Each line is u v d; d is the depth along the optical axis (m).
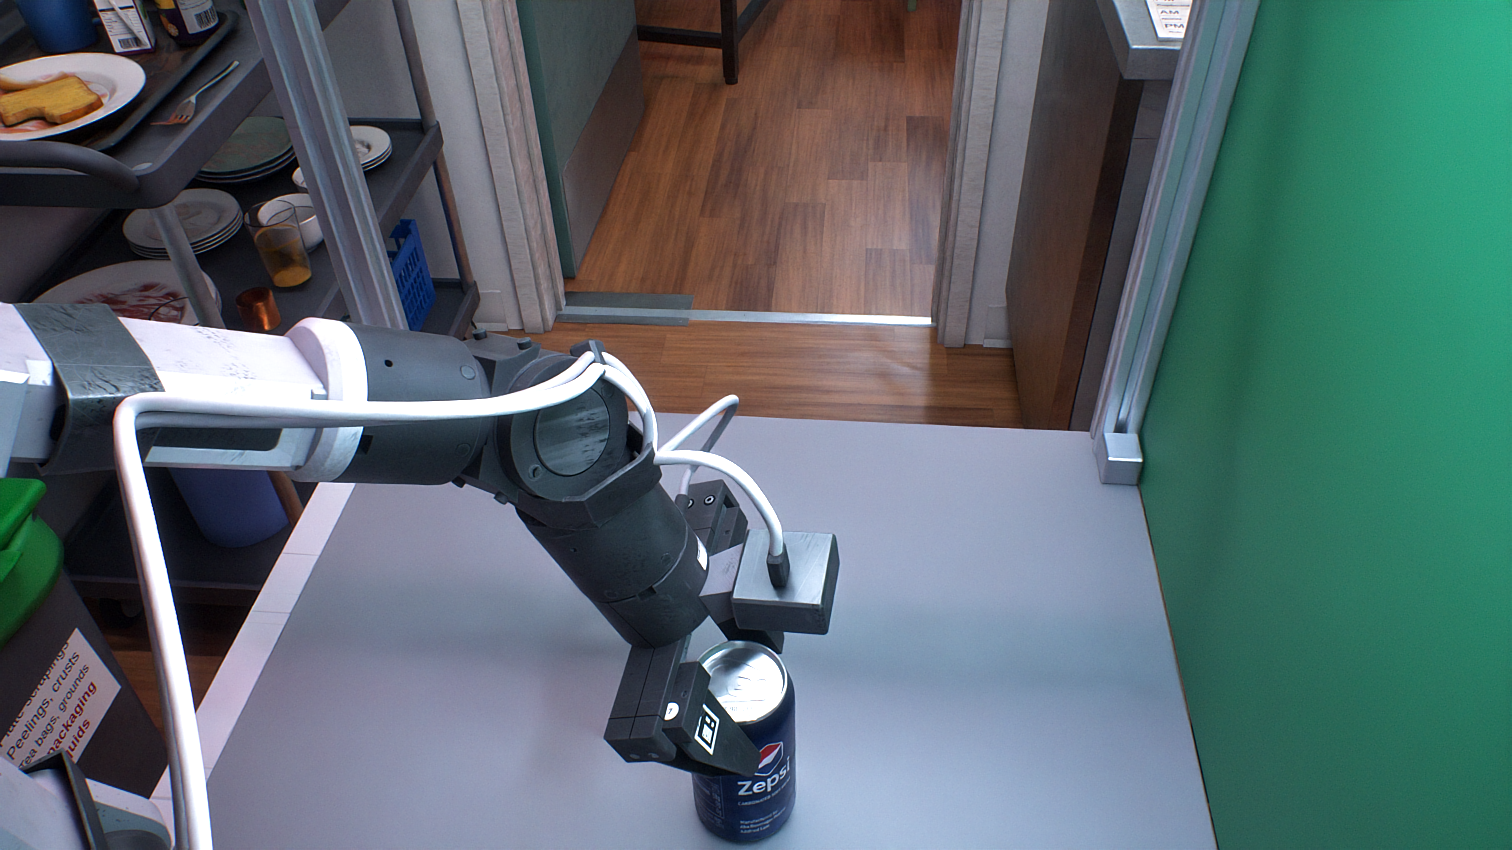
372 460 0.392
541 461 0.434
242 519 1.712
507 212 2.182
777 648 0.609
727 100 3.152
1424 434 0.427
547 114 2.252
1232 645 0.627
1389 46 0.471
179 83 1.390
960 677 0.725
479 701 0.722
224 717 0.722
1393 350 0.455
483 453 0.427
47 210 1.776
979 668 0.729
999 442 0.885
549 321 2.374
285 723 0.714
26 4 1.410
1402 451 0.444
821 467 0.870
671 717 0.501
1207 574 0.677
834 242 2.607
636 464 0.450
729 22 3.094
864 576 0.789
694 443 0.895
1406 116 0.453
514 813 0.664
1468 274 0.401
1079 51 1.552
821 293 2.460
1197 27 0.646
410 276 2.086
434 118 1.975
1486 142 0.394
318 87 0.725
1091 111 1.456
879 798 0.664
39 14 1.418
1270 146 0.604
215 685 0.741
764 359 2.297
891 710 0.708
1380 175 0.473
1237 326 0.643
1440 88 0.427
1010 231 2.127
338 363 0.378
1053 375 1.651
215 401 0.322
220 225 1.727
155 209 1.214
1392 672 0.443
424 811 0.666
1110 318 1.546
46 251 1.778
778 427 0.906
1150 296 0.774
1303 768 0.524
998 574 0.787
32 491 1.207
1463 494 0.398
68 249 1.715
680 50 3.404
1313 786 0.512
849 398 2.200
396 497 0.860
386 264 0.841
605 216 2.720
